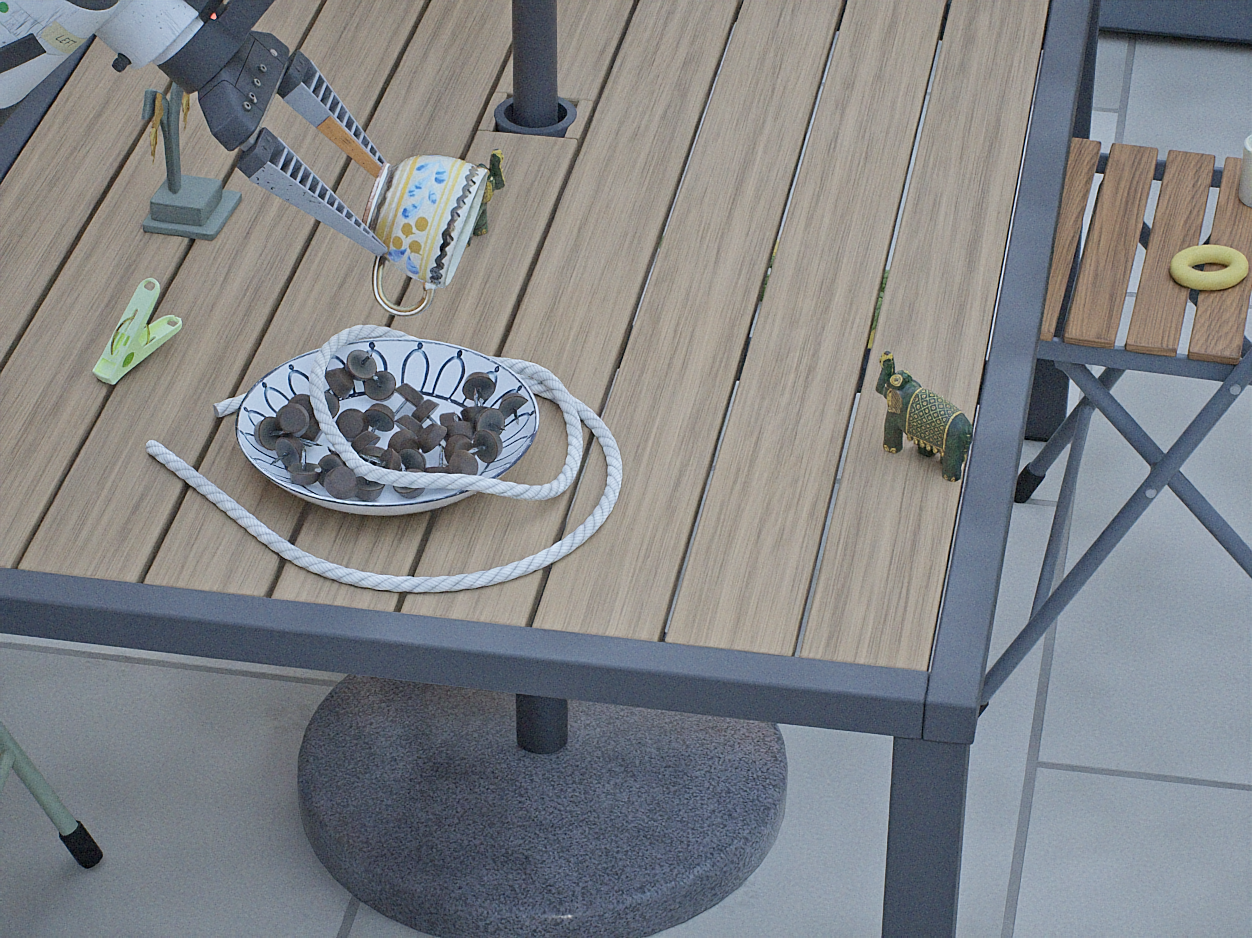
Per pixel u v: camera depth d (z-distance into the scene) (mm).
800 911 3374
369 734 3503
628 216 2961
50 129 3085
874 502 2624
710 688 2457
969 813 3491
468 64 3179
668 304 2848
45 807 3391
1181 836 3460
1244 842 3452
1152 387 4113
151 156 3046
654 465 2663
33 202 2982
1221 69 4749
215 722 3609
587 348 2795
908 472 2655
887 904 2541
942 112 3107
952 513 2612
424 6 3286
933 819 2491
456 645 2482
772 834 3434
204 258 2907
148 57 2477
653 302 2851
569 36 3223
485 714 3514
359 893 3376
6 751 3355
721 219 2957
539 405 2729
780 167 3028
